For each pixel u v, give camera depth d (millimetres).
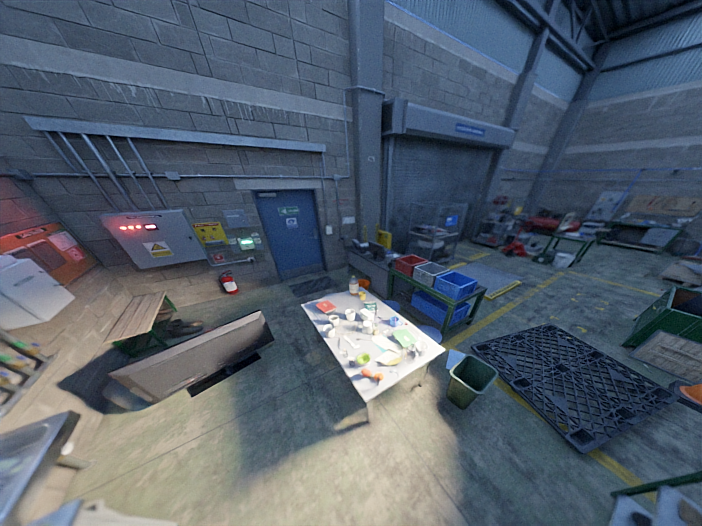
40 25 1501
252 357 2132
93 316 1897
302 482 1267
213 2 1848
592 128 5734
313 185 3114
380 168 3592
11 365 1164
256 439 1473
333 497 1208
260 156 2589
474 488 1248
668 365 2002
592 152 5881
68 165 1861
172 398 1741
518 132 5203
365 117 2847
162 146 2108
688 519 898
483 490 1240
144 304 2424
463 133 3648
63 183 1896
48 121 1657
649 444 1462
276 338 2399
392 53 2814
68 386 1462
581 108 5641
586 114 5738
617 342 2378
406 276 2456
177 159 2211
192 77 1990
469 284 1991
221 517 1134
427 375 1962
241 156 2489
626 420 1511
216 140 2238
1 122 1600
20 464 900
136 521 912
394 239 4593
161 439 1469
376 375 1271
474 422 1586
